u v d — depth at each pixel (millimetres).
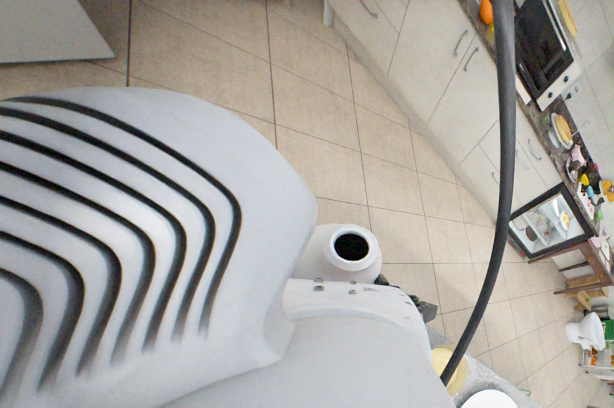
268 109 1096
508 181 67
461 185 2012
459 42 1197
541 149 1490
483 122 1502
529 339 2180
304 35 1315
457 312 1626
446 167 1926
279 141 1096
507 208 72
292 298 92
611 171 1903
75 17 659
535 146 1490
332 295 105
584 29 1358
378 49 1409
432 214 1684
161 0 920
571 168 1613
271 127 1086
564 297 2941
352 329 55
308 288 109
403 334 70
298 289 104
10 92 649
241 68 1058
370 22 1316
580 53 1339
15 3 581
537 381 2108
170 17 927
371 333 56
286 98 1165
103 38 725
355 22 1345
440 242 1673
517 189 1796
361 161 1378
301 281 122
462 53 1260
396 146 1598
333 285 125
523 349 2074
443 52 1290
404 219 1497
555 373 2365
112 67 790
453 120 1569
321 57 1357
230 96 1004
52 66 707
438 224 1702
